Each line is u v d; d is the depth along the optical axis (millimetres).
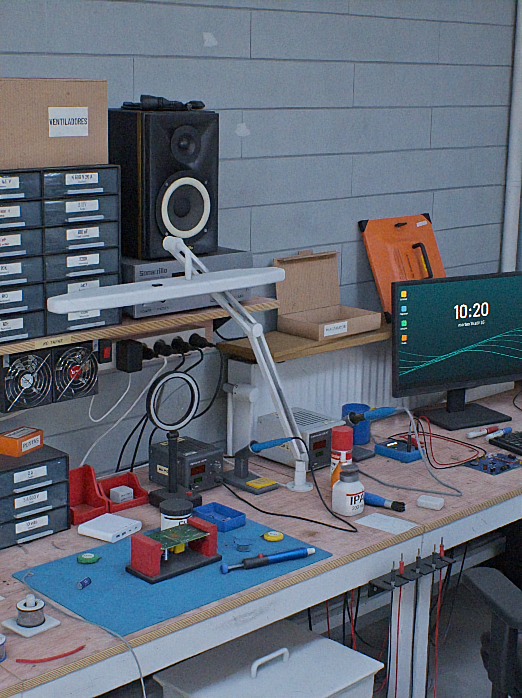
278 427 3108
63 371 2533
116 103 2858
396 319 3362
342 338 3289
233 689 2475
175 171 2679
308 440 3038
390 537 2654
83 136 2501
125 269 2658
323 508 2822
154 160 2636
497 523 2948
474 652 3769
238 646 2660
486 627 3941
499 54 3871
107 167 2531
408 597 2752
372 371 3524
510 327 3575
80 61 2766
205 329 2986
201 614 2272
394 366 3386
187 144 2684
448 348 3467
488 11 3791
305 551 2522
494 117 3913
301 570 2470
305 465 3054
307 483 2972
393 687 2804
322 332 3207
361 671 2560
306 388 3329
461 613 4039
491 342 3546
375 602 3643
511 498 2973
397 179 3629
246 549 2556
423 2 3565
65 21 2719
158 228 2678
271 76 3192
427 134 3691
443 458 3205
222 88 3080
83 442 2973
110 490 2818
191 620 2256
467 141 3836
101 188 2512
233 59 3092
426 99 3656
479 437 3396
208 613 2285
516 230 4019
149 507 2807
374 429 3453
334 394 3423
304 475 2947
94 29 2777
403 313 3371
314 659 2608
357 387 3488
